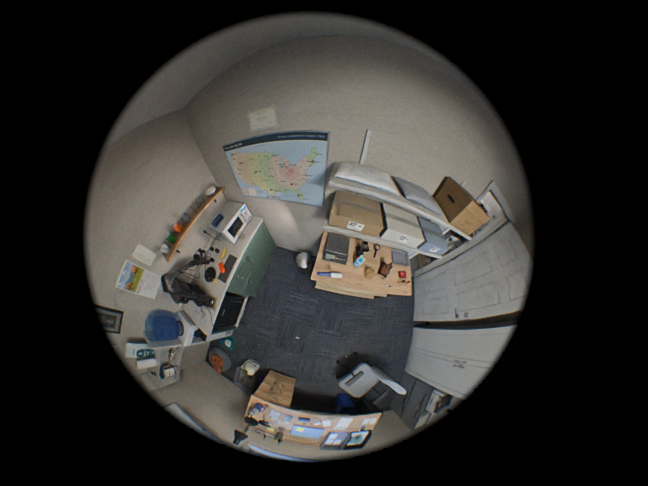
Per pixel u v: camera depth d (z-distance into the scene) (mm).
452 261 811
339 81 194
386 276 890
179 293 433
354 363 897
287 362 1012
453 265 776
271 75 181
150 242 366
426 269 1385
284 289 1717
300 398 582
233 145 588
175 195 554
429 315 893
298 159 644
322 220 1124
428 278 1243
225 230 972
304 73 177
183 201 661
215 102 261
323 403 505
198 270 941
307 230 1348
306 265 1575
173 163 414
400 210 659
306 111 370
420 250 589
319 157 599
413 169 430
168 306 474
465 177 224
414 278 1624
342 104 299
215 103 267
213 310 722
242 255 1109
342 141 481
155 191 341
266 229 1562
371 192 415
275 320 1420
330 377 839
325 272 1000
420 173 422
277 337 1259
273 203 1107
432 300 975
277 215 1264
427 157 324
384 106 234
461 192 223
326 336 1278
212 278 851
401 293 819
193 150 546
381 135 370
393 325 1233
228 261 1032
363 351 1062
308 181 779
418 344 767
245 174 836
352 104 285
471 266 463
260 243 1495
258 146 593
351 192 762
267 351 1101
